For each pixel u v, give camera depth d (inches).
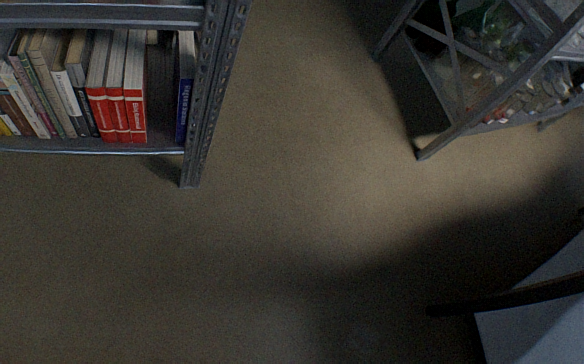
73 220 33.57
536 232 41.22
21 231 31.00
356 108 53.27
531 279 27.25
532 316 23.84
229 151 43.93
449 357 27.66
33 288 27.33
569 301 24.65
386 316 31.58
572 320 22.68
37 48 19.17
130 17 16.88
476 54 38.73
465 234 40.22
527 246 39.28
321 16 68.37
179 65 23.40
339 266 35.57
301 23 65.35
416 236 39.39
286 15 66.10
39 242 30.83
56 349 23.78
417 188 44.74
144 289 30.39
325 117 50.82
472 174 48.04
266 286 32.92
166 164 40.91
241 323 29.70
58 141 27.77
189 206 37.86
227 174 41.64
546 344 21.05
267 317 30.51
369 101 54.89
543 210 44.55
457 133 41.06
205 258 34.03
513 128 57.90
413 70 63.05
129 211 35.90
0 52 20.86
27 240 30.56
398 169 46.56
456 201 44.02
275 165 43.76
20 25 15.74
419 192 44.31
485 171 48.90
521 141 55.74
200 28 18.08
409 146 49.89
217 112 25.22
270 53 57.92
